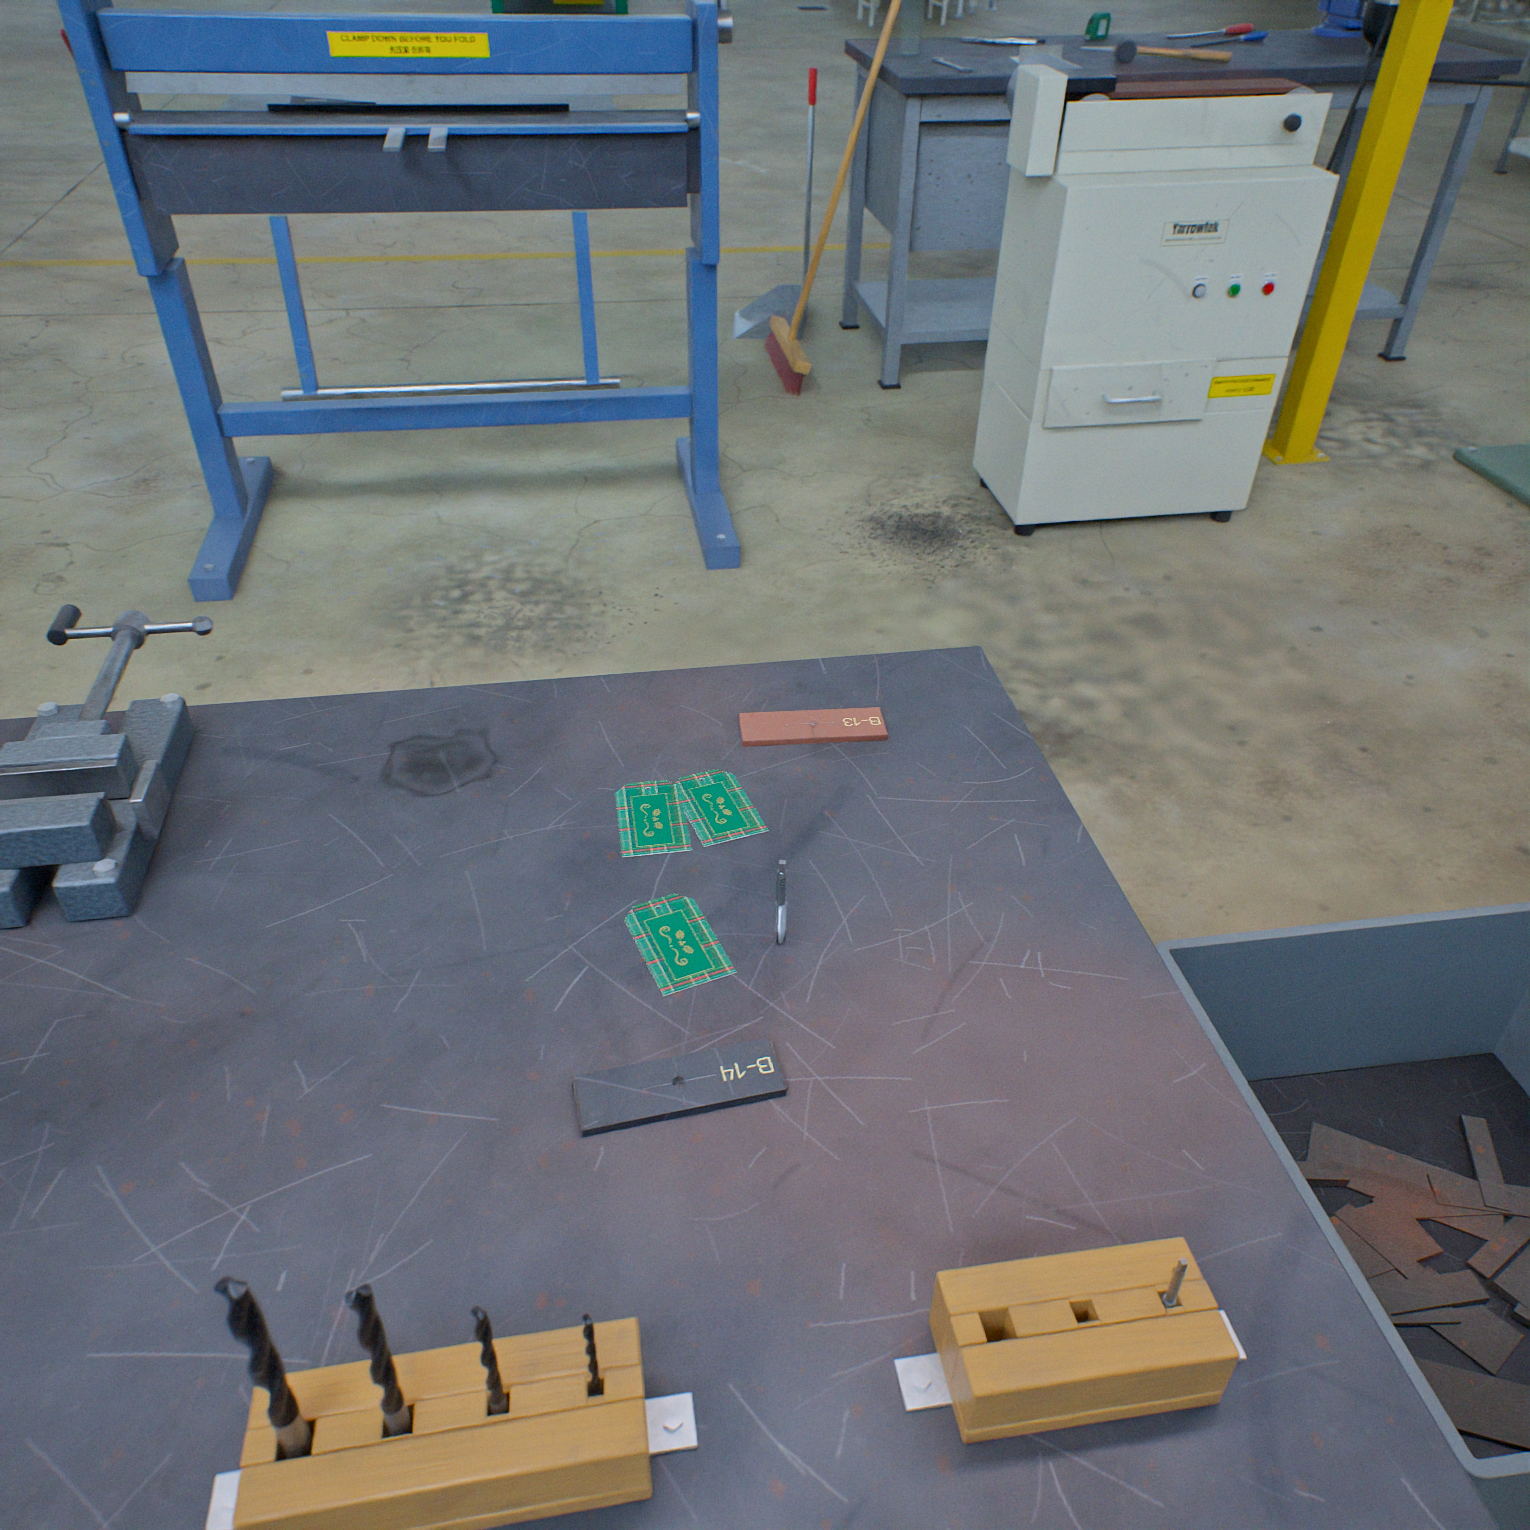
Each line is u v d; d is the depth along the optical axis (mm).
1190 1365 567
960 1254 655
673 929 841
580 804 948
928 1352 613
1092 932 846
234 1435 579
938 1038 770
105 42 2384
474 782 968
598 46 2510
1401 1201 1258
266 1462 528
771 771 985
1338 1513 561
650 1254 652
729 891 873
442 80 2493
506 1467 526
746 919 851
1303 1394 601
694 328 2869
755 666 1108
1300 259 2763
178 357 2729
